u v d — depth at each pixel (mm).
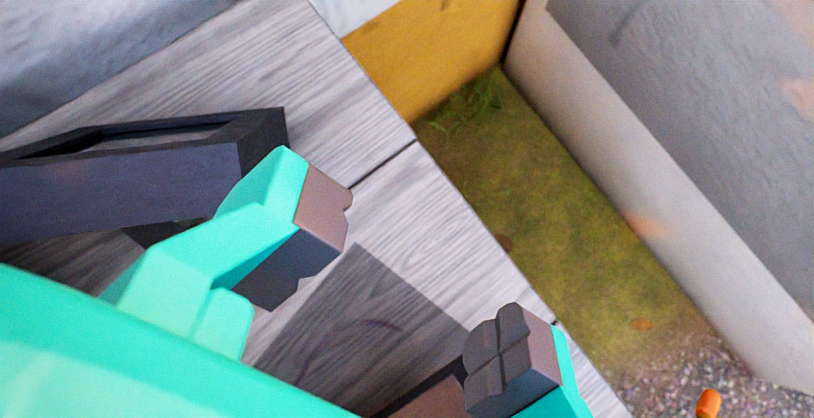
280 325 401
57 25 401
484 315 421
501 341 125
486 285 426
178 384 52
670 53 771
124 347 51
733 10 629
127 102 424
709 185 907
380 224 426
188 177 299
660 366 1262
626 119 997
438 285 421
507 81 1378
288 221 88
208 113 430
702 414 432
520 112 1363
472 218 437
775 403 1277
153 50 490
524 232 1293
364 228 424
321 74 449
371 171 438
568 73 1073
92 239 398
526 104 1370
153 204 298
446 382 320
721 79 719
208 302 68
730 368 1282
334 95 446
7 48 392
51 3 383
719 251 1025
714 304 1199
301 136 435
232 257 75
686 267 1197
